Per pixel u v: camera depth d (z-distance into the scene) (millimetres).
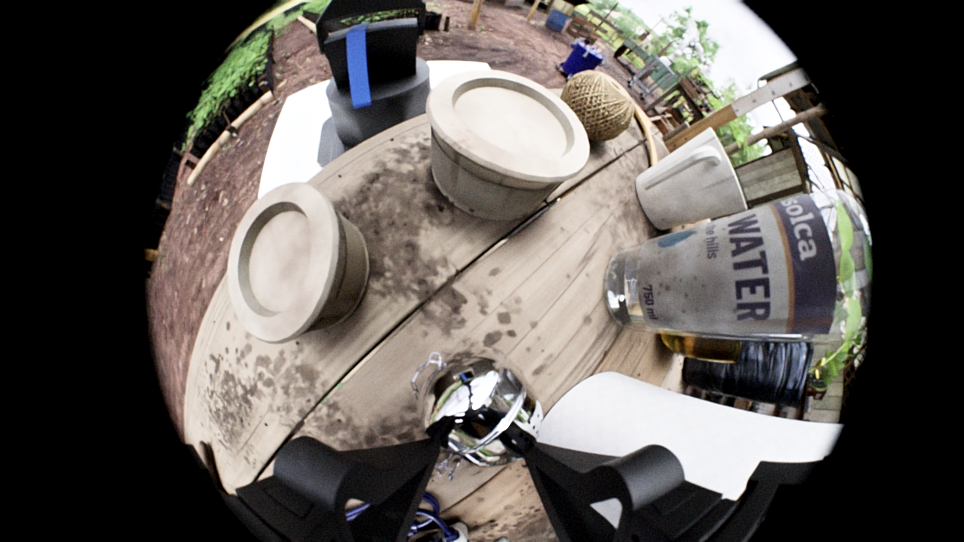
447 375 60
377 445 73
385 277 88
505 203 91
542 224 124
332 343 74
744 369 104
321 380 68
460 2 986
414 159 99
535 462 61
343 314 72
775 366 67
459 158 65
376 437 73
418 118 101
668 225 166
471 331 101
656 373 162
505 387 59
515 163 65
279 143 112
